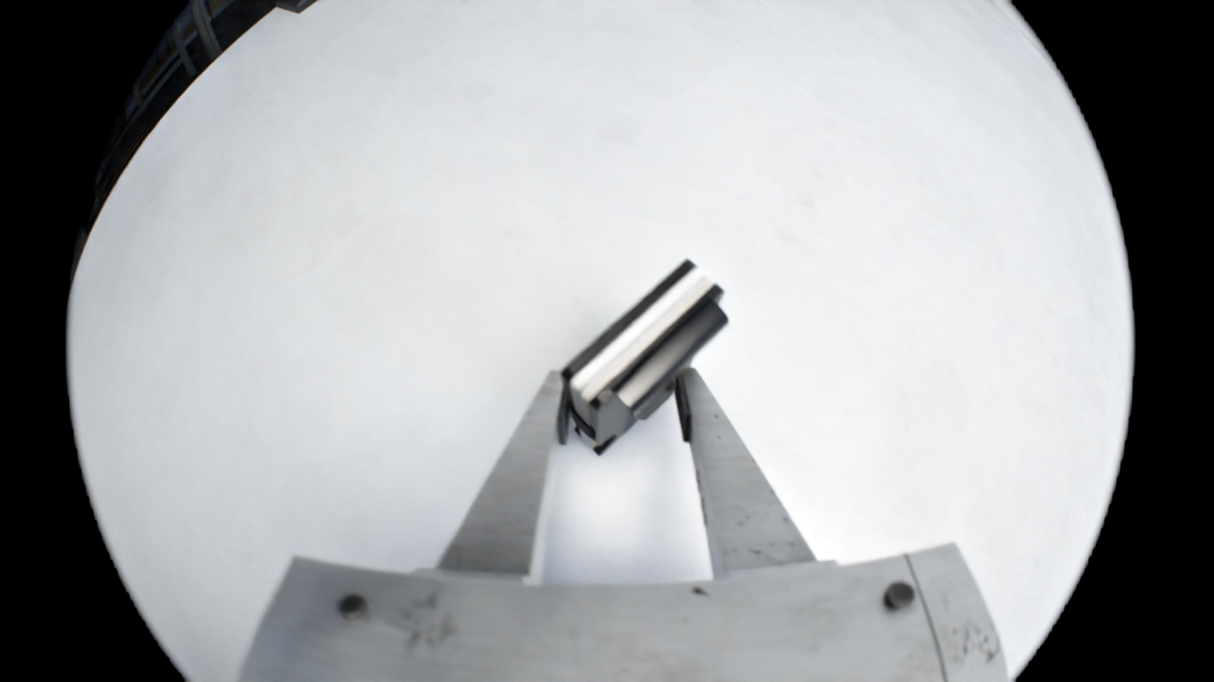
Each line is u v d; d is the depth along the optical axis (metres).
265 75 0.333
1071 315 0.255
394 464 0.229
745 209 0.275
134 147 1.560
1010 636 0.184
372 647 0.072
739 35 0.330
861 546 0.214
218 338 0.251
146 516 0.210
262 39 0.358
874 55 0.331
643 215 0.273
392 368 0.245
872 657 0.065
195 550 0.208
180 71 1.756
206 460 0.226
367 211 0.277
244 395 0.240
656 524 0.221
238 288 0.262
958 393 0.238
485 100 0.305
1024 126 0.321
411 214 0.275
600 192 0.278
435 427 0.235
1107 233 0.288
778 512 0.128
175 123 0.327
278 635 0.070
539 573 0.126
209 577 0.203
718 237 0.269
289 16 0.368
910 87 0.320
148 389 0.239
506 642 0.076
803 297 0.257
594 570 0.214
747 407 0.238
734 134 0.294
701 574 0.213
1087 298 0.260
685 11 0.339
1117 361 0.242
